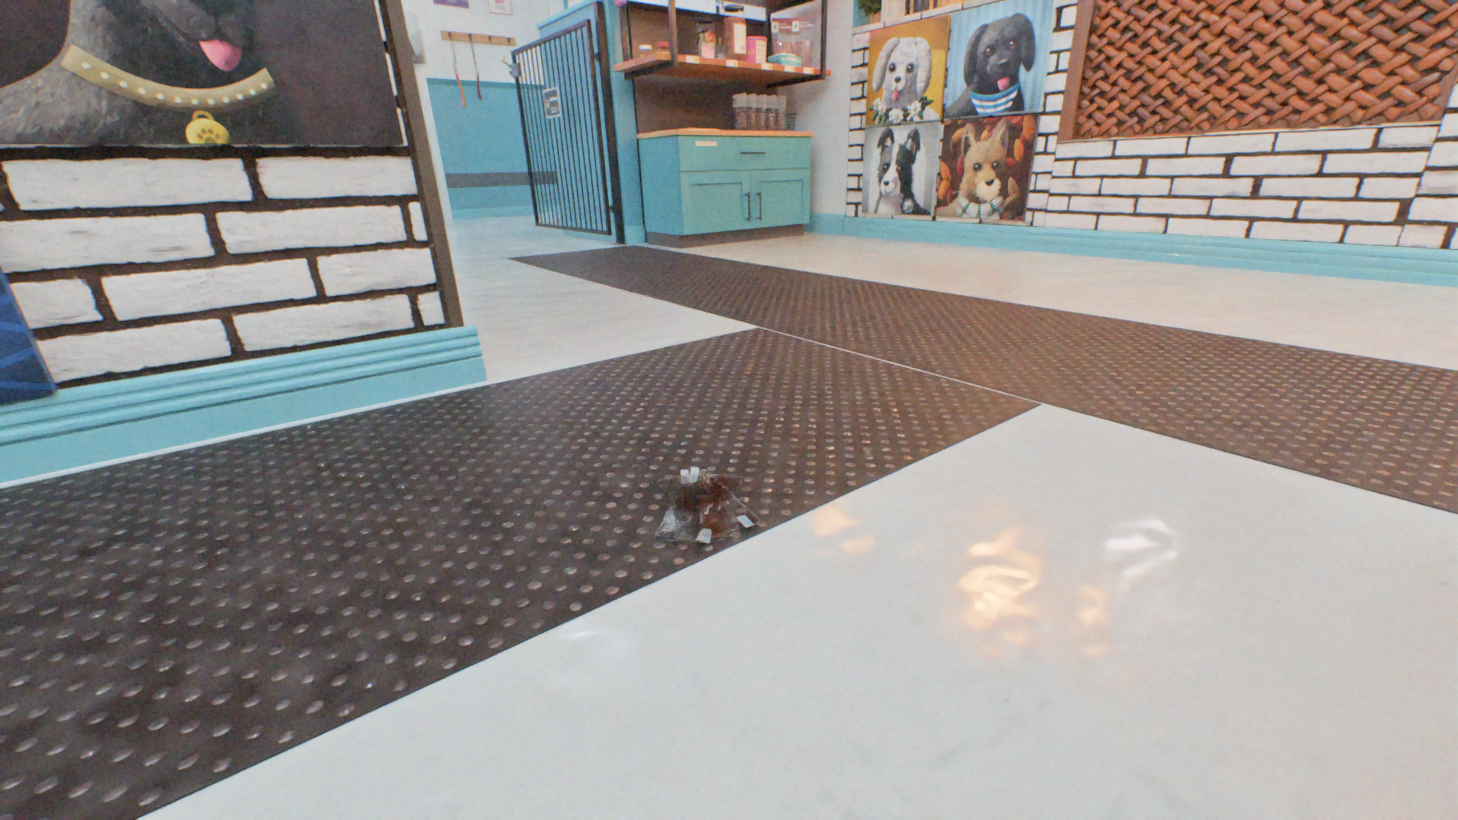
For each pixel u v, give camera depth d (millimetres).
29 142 797
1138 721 465
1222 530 700
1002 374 1225
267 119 931
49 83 793
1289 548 665
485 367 1364
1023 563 651
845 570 647
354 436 1009
